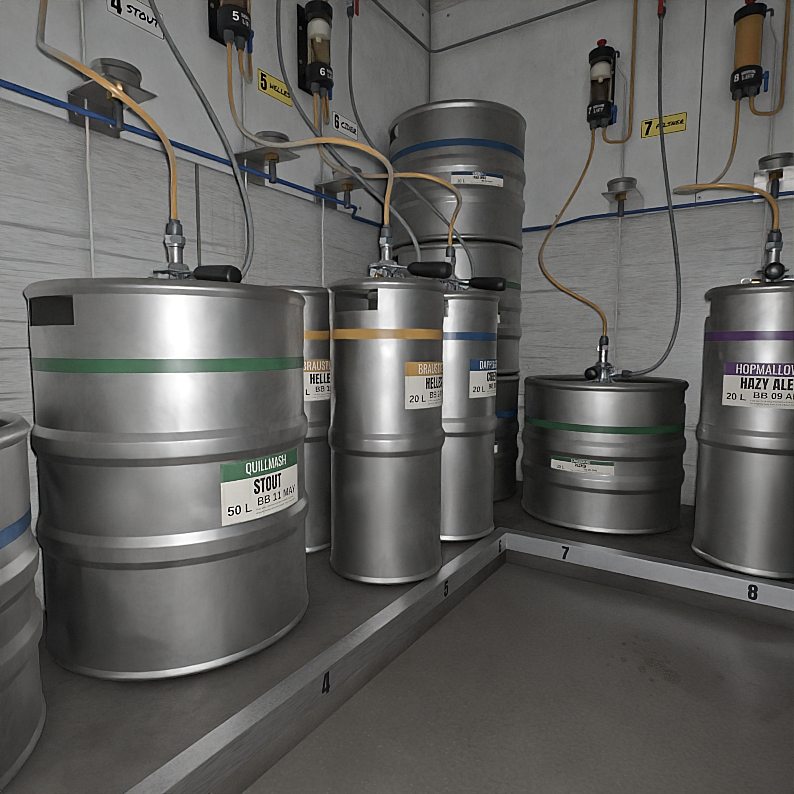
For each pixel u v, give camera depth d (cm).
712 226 148.3
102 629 71.7
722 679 85.7
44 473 74.5
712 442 110.9
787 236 139.5
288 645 81.3
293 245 140.2
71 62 68.2
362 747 70.9
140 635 71.5
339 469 103.8
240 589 76.2
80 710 66.7
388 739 72.4
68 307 90.3
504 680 85.3
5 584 54.0
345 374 100.6
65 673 74.2
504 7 173.9
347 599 96.1
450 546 121.7
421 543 103.0
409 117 149.1
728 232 146.4
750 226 143.6
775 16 136.7
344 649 80.1
